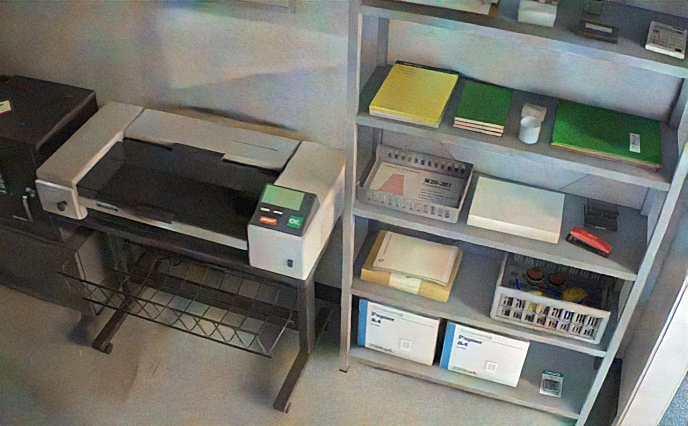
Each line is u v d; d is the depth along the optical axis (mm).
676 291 2215
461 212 2449
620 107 2290
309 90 2657
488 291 2699
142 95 2938
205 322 3213
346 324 2831
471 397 2935
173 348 3097
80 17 2792
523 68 2326
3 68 3113
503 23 1927
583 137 2123
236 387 2954
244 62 2674
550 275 2684
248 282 3403
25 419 2784
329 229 2514
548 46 1883
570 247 2327
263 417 2848
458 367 2865
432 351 2849
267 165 2565
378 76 2402
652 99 2234
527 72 2330
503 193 2463
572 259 2286
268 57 2627
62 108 2820
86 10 2761
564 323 2495
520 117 2237
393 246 2763
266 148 2623
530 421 2845
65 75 3012
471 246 2855
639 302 2746
